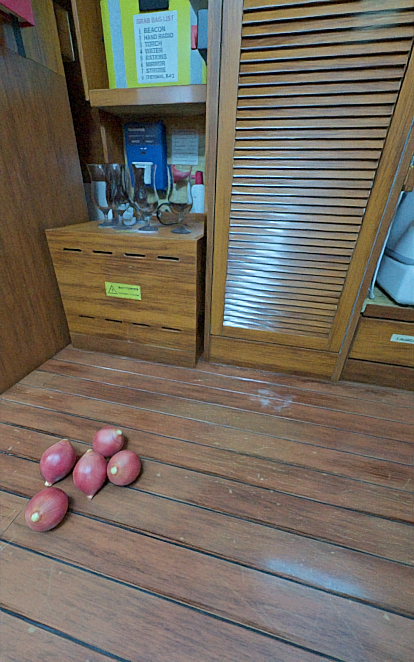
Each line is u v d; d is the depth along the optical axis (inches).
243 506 22.14
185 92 35.24
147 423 29.62
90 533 20.16
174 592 17.35
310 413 31.55
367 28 21.69
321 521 21.29
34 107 32.15
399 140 24.01
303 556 19.22
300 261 31.00
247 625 16.13
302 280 31.76
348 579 18.15
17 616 16.26
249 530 20.60
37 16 30.98
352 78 22.99
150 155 45.39
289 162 26.91
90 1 36.05
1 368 32.58
